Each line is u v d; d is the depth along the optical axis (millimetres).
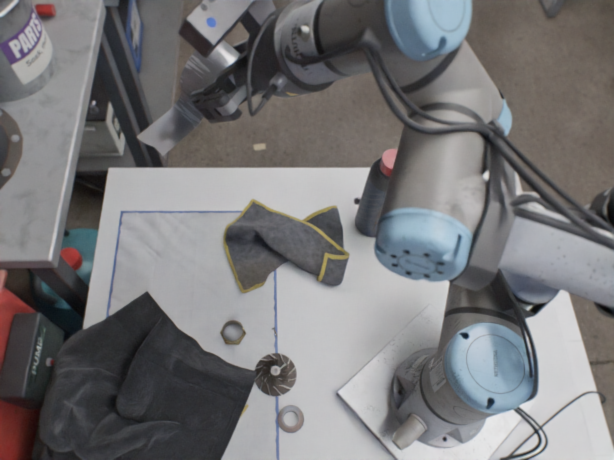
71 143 869
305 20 387
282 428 676
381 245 333
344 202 849
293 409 686
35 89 906
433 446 661
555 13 2335
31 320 727
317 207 842
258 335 739
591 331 1675
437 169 336
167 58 1872
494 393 500
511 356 518
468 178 339
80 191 1810
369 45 335
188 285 767
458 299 576
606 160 2001
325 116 2025
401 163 356
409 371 659
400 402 670
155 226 809
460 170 338
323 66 392
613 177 1965
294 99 2056
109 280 765
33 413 793
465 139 350
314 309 762
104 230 802
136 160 1455
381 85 336
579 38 2309
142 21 1951
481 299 559
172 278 771
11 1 781
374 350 739
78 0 1026
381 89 337
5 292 718
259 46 426
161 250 791
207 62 532
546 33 2313
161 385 674
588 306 1715
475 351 519
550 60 2235
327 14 366
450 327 566
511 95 2129
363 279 788
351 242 816
